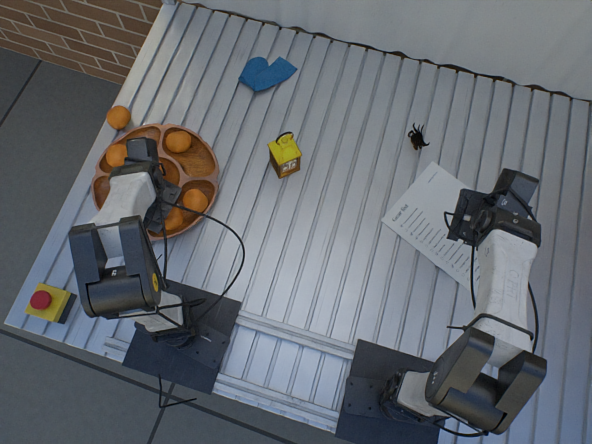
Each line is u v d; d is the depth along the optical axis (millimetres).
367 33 1225
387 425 914
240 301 1032
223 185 1126
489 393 553
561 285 1043
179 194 999
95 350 997
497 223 658
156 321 743
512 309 566
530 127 1178
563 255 1066
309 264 1060
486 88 1217
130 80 1227
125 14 1661
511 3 1015
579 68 1126
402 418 855
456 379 544
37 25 1943
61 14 1804
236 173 1136
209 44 1266
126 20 1692
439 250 1069
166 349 962
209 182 1099
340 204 1122
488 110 1209
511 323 550
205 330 965
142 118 1189
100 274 599
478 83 1222
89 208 1106
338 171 1138
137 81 1226
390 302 1030
